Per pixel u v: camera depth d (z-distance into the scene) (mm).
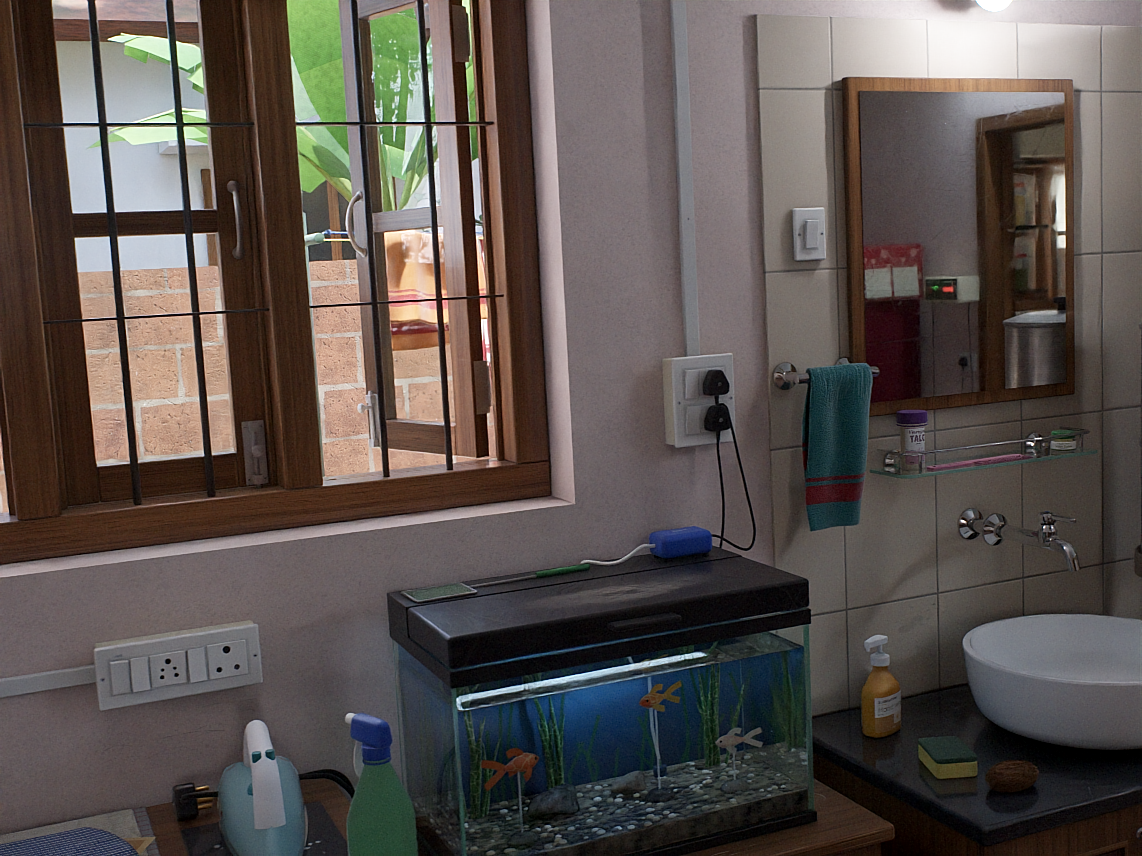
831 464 2189
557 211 2059
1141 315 2547
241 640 1866
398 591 1938
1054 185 2408
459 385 2239
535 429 2165
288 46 1950
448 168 2190
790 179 2203
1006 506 2454
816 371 2164
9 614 1781
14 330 1835
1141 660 2301
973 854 1881
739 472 2223
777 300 2214
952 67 2316
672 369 2109
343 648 1973
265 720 1935
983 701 2155
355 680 1985
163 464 2000
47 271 1910
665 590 1860
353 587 1971
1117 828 1956
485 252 2166
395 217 2317
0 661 1782
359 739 1495
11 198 1819
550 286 2113
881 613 2360
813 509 2179
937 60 2301
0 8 1792
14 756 1800
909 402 2322
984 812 1886
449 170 2189
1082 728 2021
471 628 1714
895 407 2311
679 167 2115
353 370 4843
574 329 2078
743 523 2236
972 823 1857
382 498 2071
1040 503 2487
